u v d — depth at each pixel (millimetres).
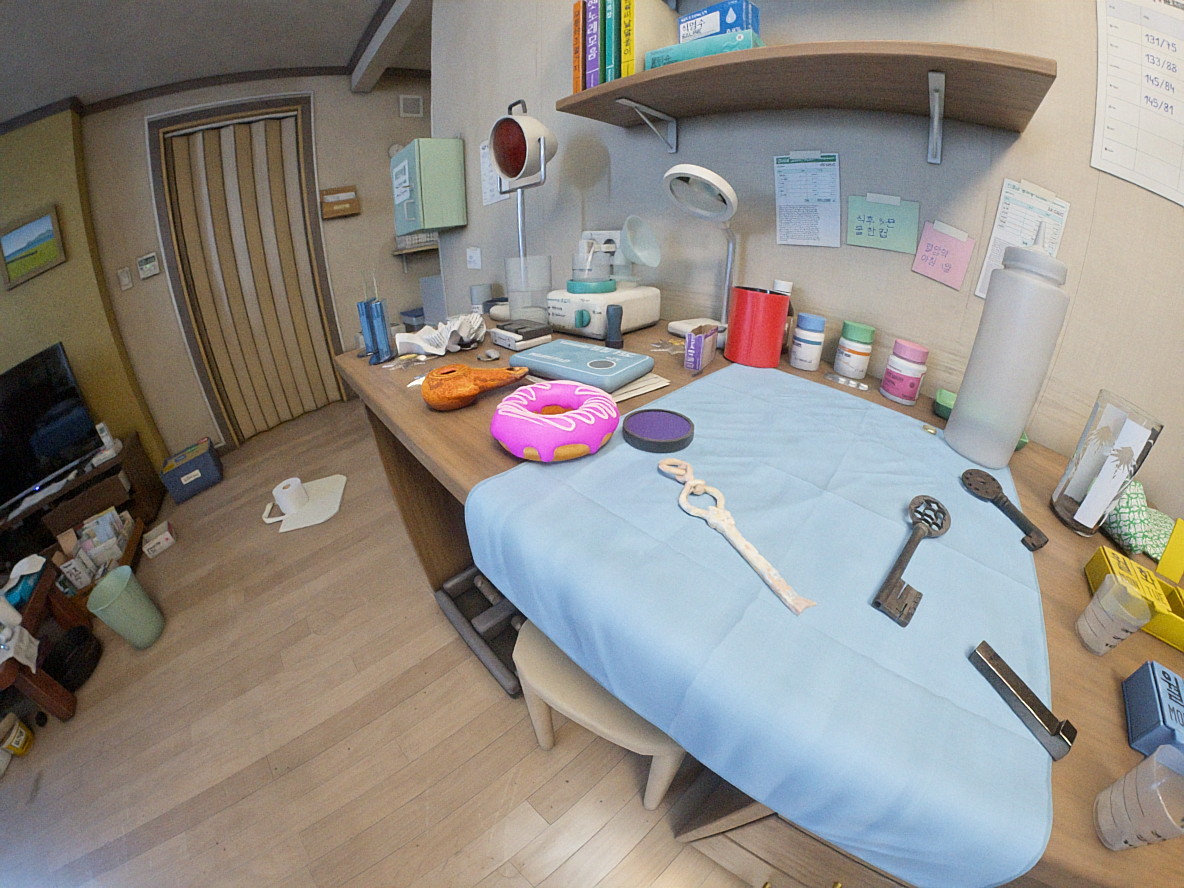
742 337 473
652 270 709
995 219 279
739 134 466
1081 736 71
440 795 567
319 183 1569
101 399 930
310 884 330
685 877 446
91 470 794
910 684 126
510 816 550
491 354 511
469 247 1116
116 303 912
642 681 173
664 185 469
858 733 112
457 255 1186
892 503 241
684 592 185
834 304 503
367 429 1948
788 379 454
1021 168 222
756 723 131
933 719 109
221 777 441
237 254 1437
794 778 119
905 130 305
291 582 1006
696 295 669
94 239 667
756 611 173
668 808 572
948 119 256
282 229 1580
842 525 224
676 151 548
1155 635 85
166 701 529
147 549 931
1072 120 138
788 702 130
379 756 615
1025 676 110
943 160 292
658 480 269
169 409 1360
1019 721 92
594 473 276
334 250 1848
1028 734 85
